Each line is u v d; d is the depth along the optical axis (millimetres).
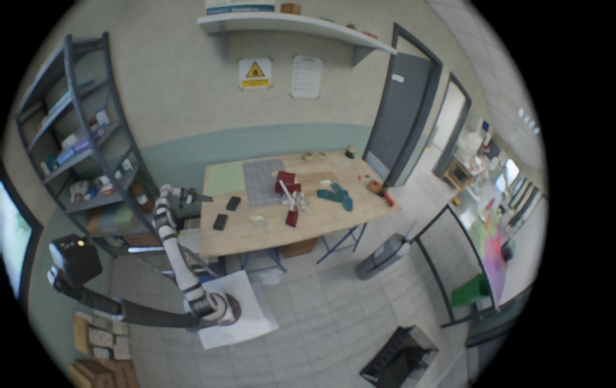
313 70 856
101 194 744
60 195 553
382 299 1099
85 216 898
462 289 711
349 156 1328
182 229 1428
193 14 428
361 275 1246
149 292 1091
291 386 622
